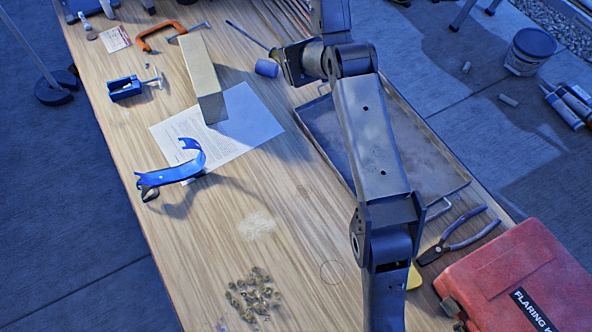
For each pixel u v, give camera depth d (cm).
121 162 105.8
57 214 180.1
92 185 187.0
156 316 158.3
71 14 132.0
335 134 108.9
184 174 101.5
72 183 187.6
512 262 80.9
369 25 236.6
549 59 221.9
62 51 229.2
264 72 116.9
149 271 167.1
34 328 156.7
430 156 105.2
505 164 189.9
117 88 118.1
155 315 158.5
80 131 202.0
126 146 108.2
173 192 101.3
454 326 83.5
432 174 102.6
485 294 77.9
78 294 162.8
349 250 93.5
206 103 103.8
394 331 65.5
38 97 207.0
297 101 115.0
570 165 189.2
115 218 178.8
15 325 157.3
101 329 156.2
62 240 174.1
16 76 220.3
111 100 115.9
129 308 159.9
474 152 193.3
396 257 56.2
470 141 196.4
